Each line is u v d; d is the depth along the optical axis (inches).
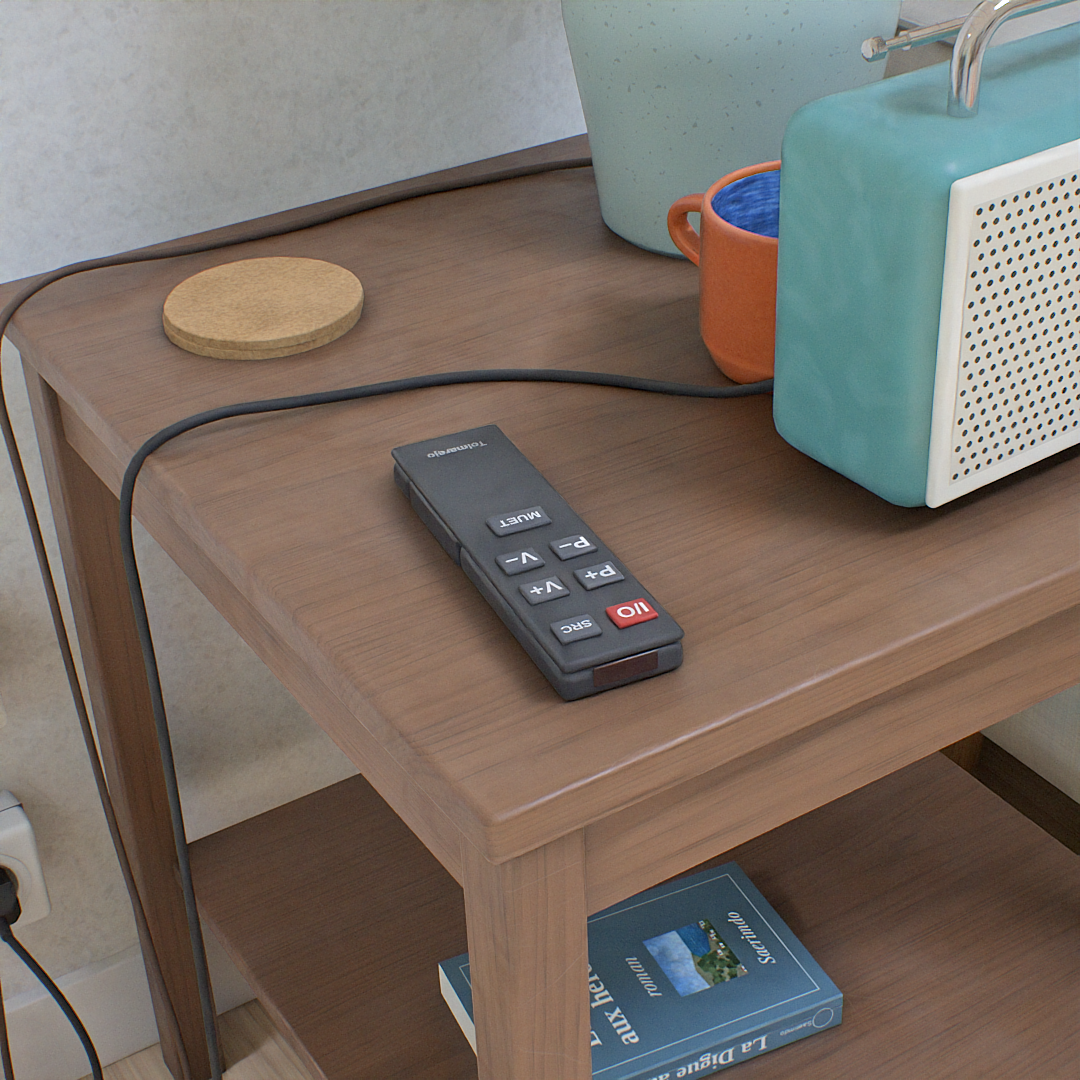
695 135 34.92
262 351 33.79
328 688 28.51
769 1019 38.00
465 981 39.20
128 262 36.95
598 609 25.52
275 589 27.49
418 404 32.18
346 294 35.15
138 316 35.60
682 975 39.12
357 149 41.17
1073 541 27.77
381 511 29.22
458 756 24.02
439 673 25.55
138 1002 47.97
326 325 34.09
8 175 37.21
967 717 28.44
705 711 24.62
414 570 27.76
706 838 26.31
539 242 37.87
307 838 44.51
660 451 30.49
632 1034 37.79
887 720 27.38
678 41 33.78
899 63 44.76
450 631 26.39
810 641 25.87
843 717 26.79
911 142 25.54
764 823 26.87
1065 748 47.26
